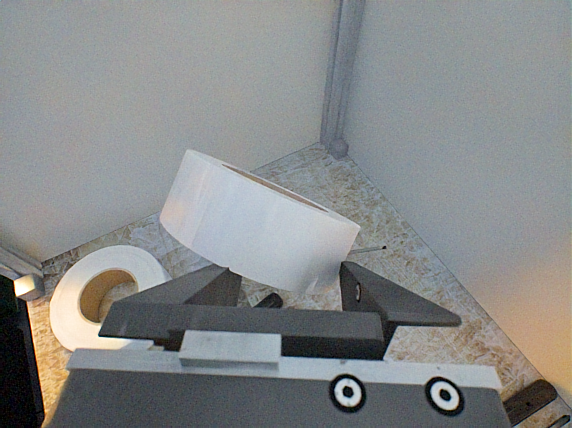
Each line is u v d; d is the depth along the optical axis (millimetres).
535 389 424
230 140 551
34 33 315
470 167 407
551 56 281
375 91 502
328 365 78
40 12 306
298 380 75
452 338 479
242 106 509
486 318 494
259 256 150
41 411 1207
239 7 393
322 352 83
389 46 438
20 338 1313
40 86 351
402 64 432
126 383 74
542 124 311
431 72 397
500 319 477
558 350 409
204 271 138
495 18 308
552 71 286
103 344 427
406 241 560
